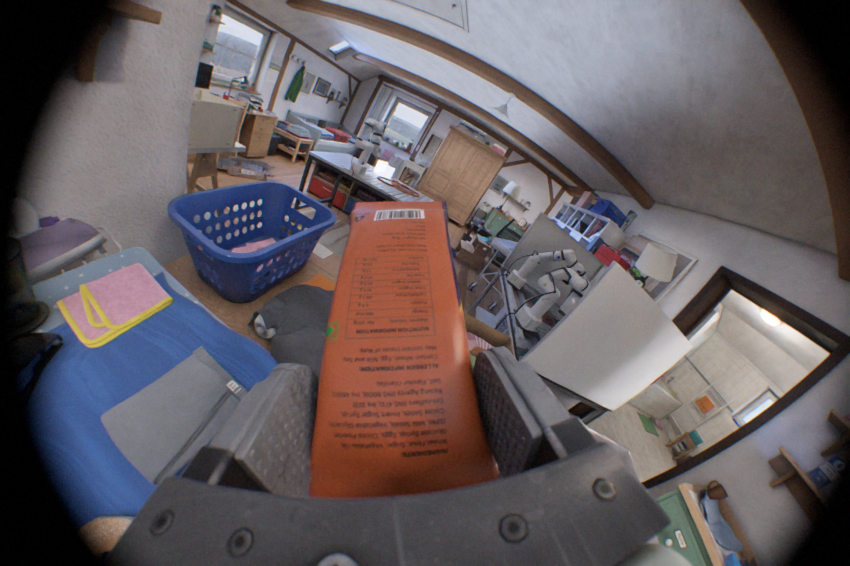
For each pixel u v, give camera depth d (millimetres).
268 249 413
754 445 560
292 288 586
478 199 5119
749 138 571
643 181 2046
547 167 5020
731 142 691
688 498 533
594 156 2231
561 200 5332
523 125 3265
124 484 82
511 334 1293
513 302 1496
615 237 2476
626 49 747
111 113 151
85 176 154
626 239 2456
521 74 1751
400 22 1688
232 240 556
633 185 2206
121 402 119
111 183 208
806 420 379
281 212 695
